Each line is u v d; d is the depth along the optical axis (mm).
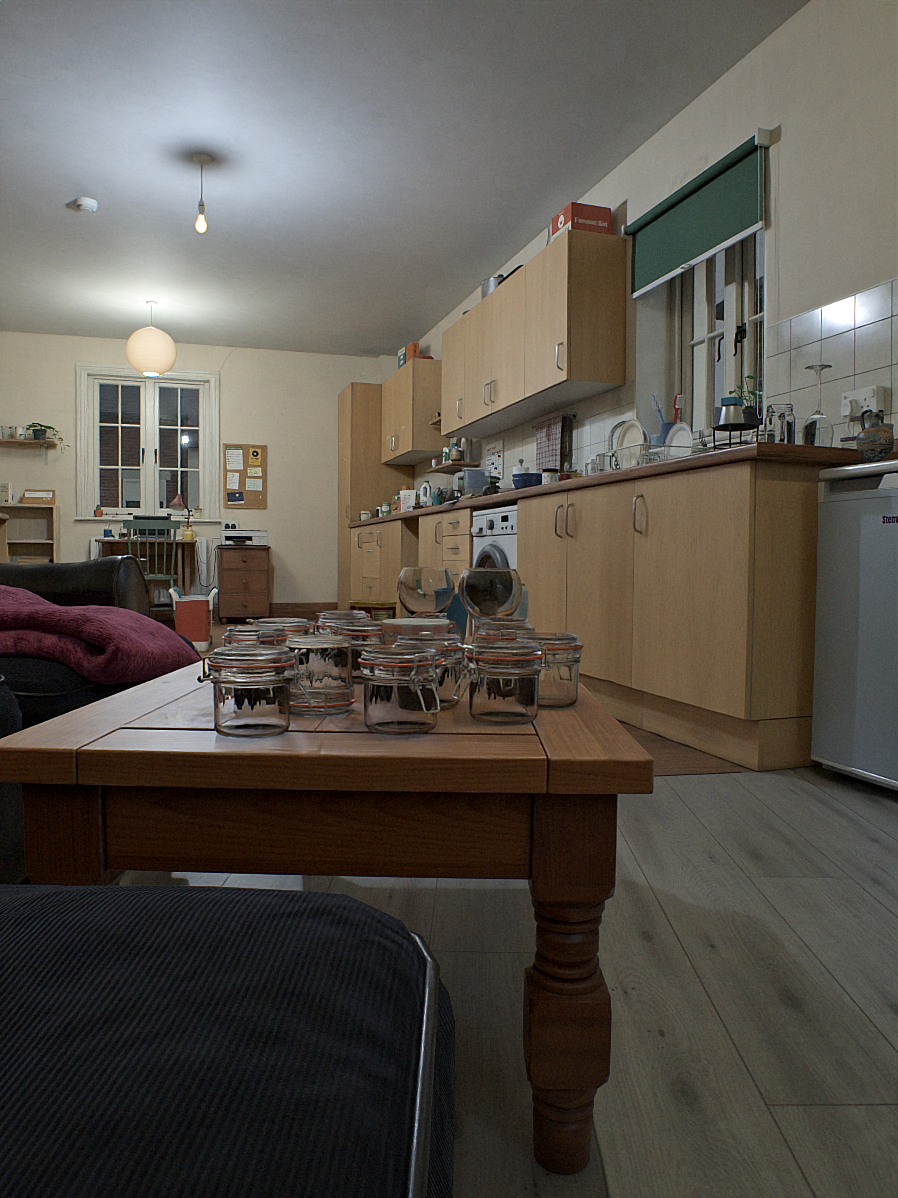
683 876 1519
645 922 1323
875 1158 775
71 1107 229
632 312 3916
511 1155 790
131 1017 278
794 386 2883
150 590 7258
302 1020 291
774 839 1720
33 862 750
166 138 3756
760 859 1603
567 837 735
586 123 3619
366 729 811
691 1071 925
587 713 909
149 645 1571
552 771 706
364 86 3340
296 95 3406
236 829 751
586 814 733
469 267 5487
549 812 734
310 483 7870
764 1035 995
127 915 343
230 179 4188
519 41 3028
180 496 7142
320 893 406
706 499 2413
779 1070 923
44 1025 269
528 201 4447
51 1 2768
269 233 4909
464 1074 922
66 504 7214
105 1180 203
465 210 4574
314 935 351
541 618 3524
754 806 1956
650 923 1319
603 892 736
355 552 7145
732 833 1761
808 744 2328
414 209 4565
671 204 3516
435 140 3789
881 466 1973
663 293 3922
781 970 1159
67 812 747
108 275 5624
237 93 3386
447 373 5590
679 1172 764
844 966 1167
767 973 1151
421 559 5233
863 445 2110
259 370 7674
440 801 744
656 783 2164
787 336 2911
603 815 733
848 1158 776
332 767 712
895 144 2433
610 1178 758
